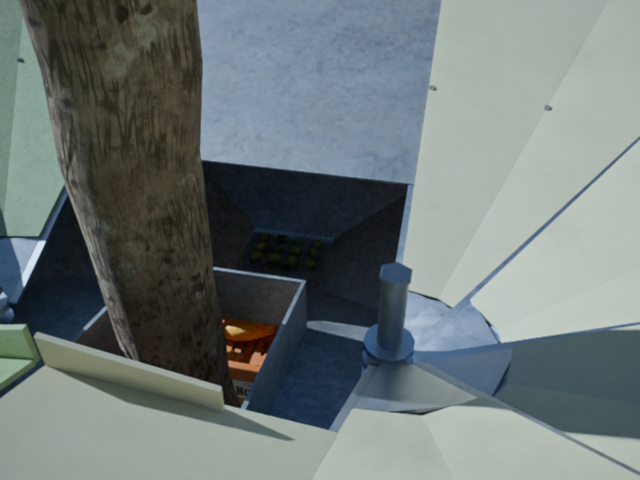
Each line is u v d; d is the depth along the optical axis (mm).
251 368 941
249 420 367
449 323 554
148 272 462
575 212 579
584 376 434
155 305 483
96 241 447
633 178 580
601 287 518
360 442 373
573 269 539
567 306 517
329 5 822
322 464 349
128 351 532
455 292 587
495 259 596
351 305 840
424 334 556
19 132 734
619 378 421
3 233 665
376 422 397
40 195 690
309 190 1040
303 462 346
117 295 475
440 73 740
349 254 960
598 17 748
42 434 307
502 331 525
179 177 449
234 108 741
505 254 596
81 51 359
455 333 544
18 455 290
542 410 418
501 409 403
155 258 465
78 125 391
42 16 352
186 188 460
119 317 497
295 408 583
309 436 370
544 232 577
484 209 632
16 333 353
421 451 368
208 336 552
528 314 527
